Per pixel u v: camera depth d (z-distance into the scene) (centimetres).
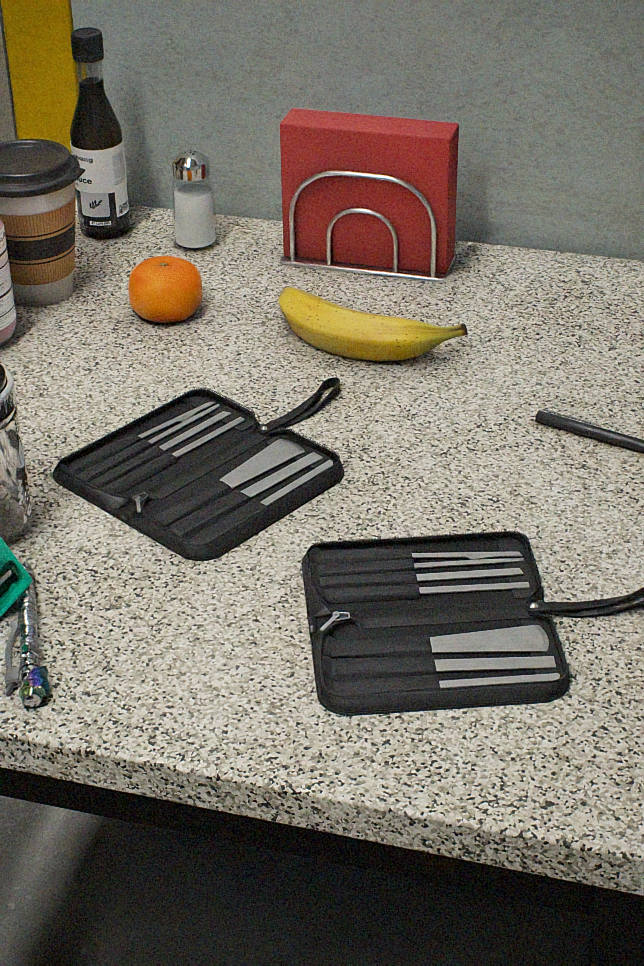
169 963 172.9
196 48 145.9
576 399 124.6
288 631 102.4
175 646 101.4
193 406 123.9
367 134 135.7
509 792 90.6
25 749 95.4
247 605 104.6
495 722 95.2
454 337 128.3
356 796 90.5
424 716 95.8
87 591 106.0
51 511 113.5
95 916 178.4
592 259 143.8
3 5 148.1
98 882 182.3
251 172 151.2
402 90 142.7
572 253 144.8
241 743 94.1
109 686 98.4
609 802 89.8
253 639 101.8
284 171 139.7
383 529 111.1
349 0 139.5
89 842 187.3
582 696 97.0
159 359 130.6
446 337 128.0
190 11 144.1
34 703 96.4
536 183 144.0
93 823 189.7
